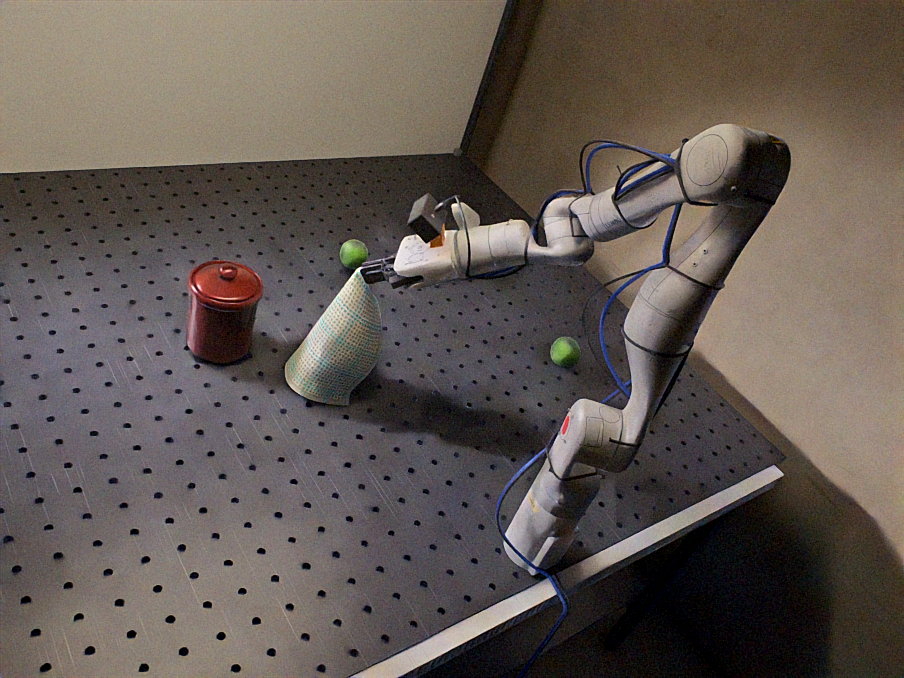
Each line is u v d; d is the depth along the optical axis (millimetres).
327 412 1394
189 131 1823
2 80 1525
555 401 1604
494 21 2111
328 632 1078
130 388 1305
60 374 1284
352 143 2119
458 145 2352
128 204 1691
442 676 1747
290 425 1345
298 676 1020
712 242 964
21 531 1060
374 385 1483
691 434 1653
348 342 1338
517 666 1820
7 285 1402
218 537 1150
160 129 1779
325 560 1163
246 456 1267
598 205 1077
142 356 1367
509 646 1853
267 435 1314
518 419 1529
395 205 2022
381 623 1112
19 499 1095
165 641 1004
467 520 1300
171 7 1612
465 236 1207
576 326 1838
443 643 1120
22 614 978
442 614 1165
